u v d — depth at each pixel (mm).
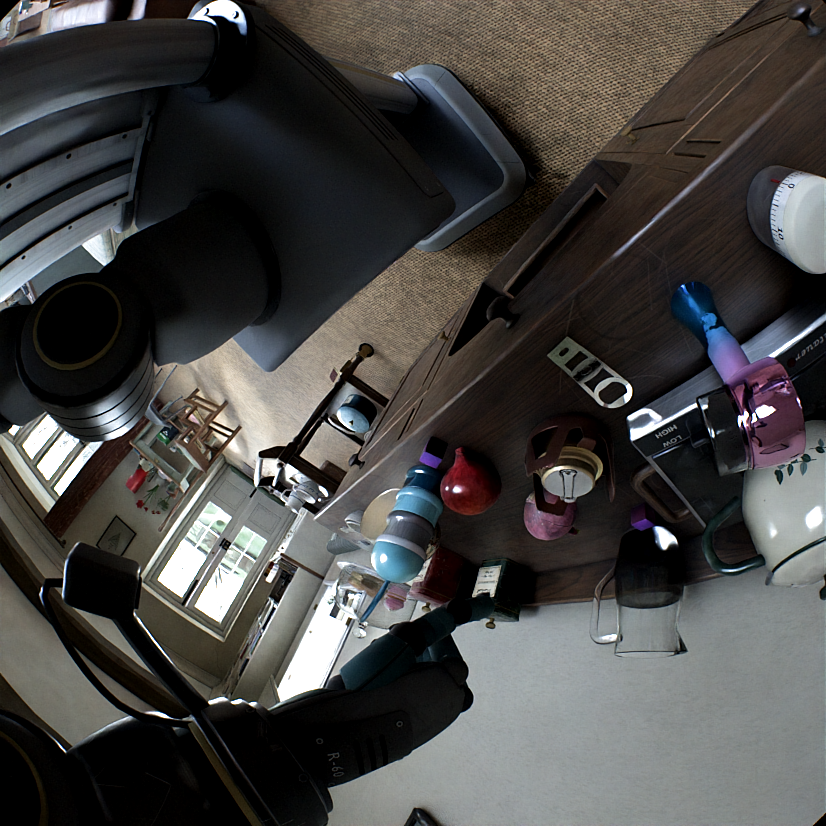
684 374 222
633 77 445
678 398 216
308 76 129
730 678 192
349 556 2195
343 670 100
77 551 53
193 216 182
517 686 490
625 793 169
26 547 1460
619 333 226
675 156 203
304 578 2344
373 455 716
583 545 484
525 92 604
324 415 1639
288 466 1166
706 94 179
